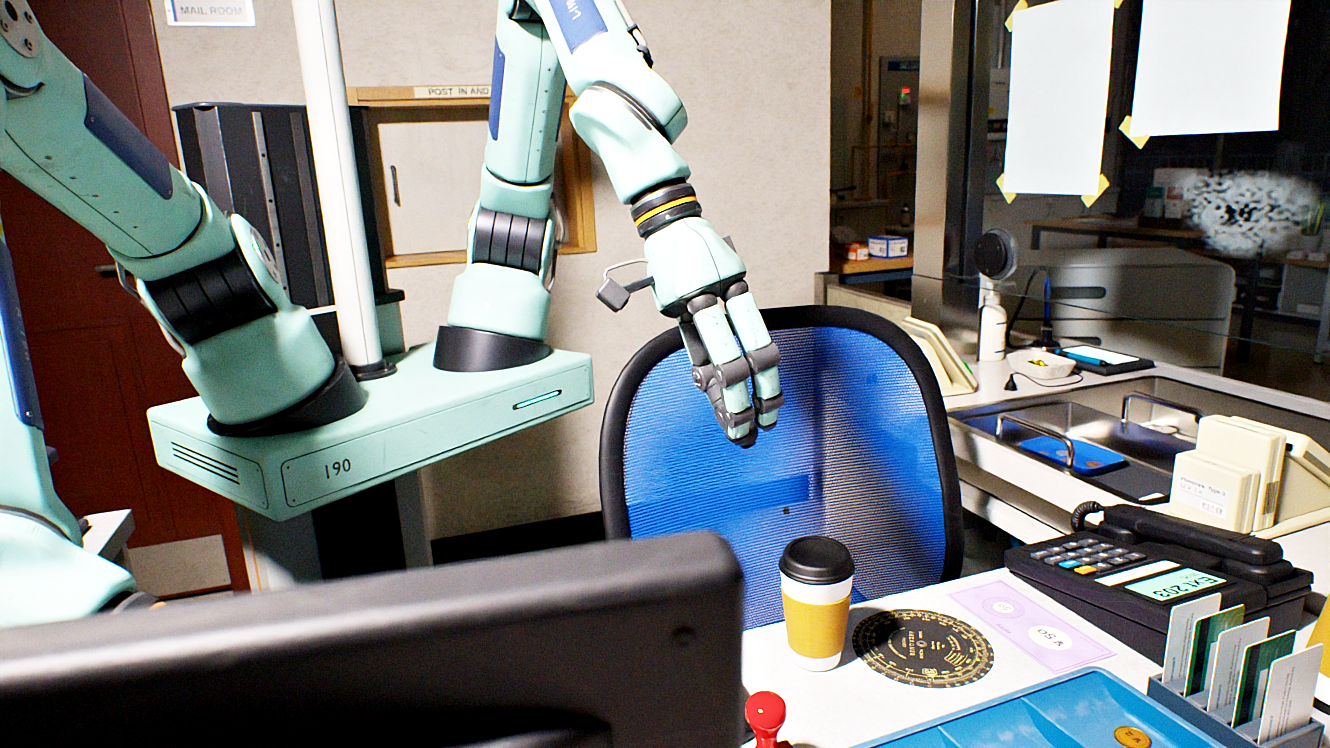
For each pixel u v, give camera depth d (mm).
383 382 1120
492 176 1137
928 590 842
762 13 2503
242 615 162
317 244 1176
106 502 2301
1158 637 696
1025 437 1400
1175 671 647
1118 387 1457
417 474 1361
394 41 2189
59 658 151
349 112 1195
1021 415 1386
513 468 2568
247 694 158
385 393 1064
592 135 705
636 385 960
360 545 1289
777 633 779
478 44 2259
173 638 156
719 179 2577
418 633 163
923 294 1620
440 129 2423
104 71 2081
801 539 730
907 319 1465
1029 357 1592
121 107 2110
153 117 2035
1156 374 1503
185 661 154
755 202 2635
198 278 845
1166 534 813
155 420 1023
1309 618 759
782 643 762
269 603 166
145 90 2017
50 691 149
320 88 1048
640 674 178
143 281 835
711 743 190
